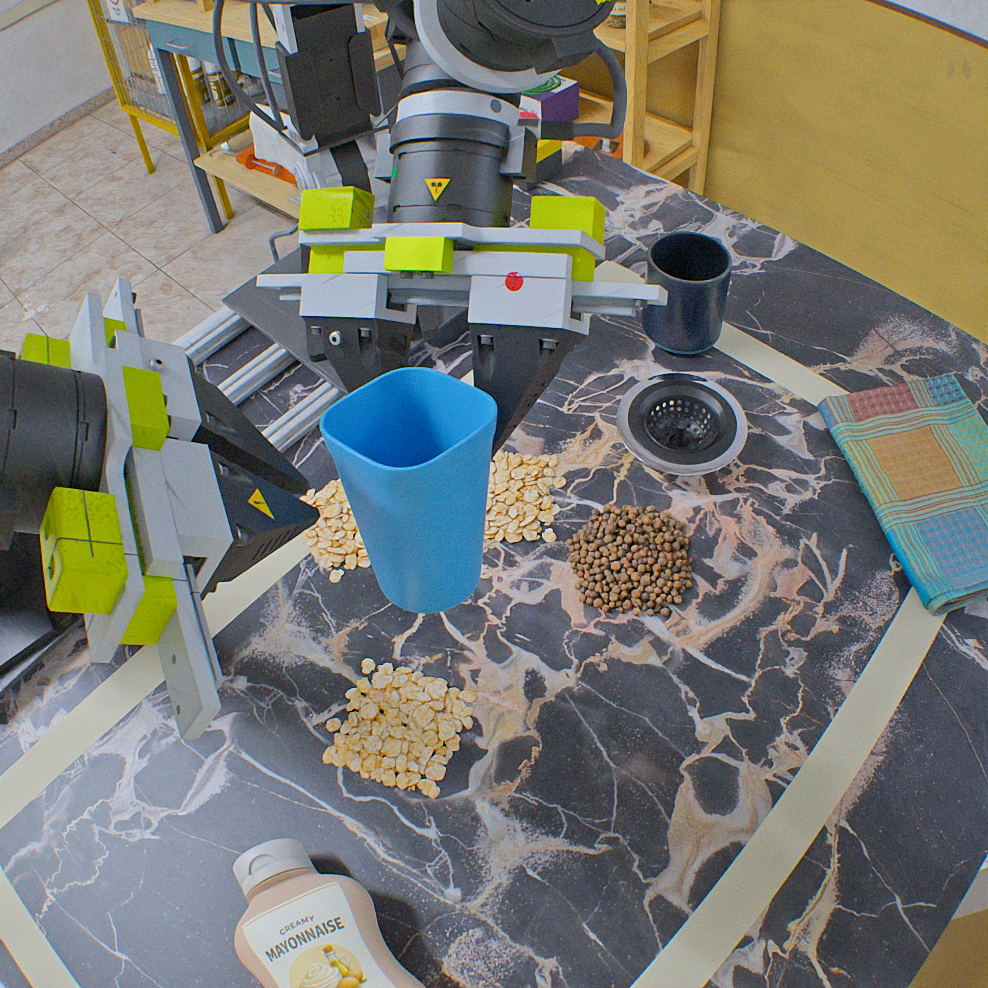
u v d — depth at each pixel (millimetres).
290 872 447
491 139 333
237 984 439
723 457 649
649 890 474
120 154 2993
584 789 522
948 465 652
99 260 2498
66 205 2781
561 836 502
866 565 613
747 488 668
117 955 446
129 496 238
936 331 775
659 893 472
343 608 620
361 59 585
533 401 364
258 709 569
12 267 2553
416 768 534
